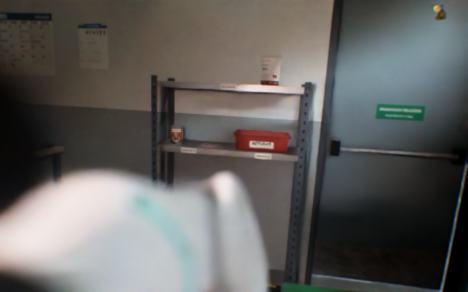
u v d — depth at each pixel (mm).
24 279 75
